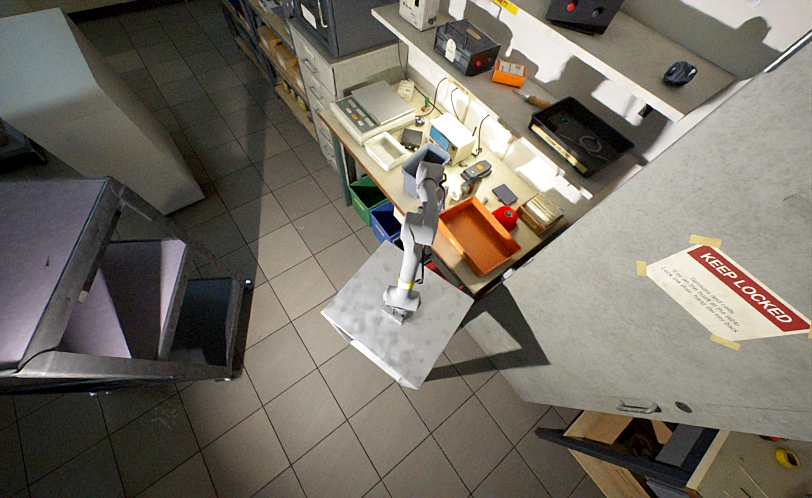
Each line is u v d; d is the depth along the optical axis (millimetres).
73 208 776
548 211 1136
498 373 1671
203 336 1445
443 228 1095
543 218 1139
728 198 437
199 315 1489
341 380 1583
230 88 2574
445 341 936
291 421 1477
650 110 801
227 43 2868
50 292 673
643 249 586
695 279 535
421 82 1538
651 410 772
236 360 1583
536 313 1022
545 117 928
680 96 589
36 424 1382
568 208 1196
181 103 2437
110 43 2712
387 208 1891
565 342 971
